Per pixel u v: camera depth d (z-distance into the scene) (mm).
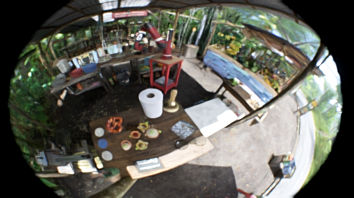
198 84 2326
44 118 715
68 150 445
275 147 1290
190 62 3156
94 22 1400
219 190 740
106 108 1547
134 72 2366
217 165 1113
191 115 929
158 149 509
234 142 1413
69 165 297
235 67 2275
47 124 829
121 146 479
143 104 487
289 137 1474
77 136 1042
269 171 840
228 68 2511
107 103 1624
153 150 500
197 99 1983
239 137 1487
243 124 1696
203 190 770
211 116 949
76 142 962
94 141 451
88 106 1495
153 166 423
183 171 1031
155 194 676
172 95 572
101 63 1177
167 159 472
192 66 2951
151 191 713
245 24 1021
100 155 399
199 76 2584
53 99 1291
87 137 1102
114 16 1025
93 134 482
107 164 370
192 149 532
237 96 1277
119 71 2350
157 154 481
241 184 768
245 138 1476
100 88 1851
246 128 1635
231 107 1619
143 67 1932
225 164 1121
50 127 851
